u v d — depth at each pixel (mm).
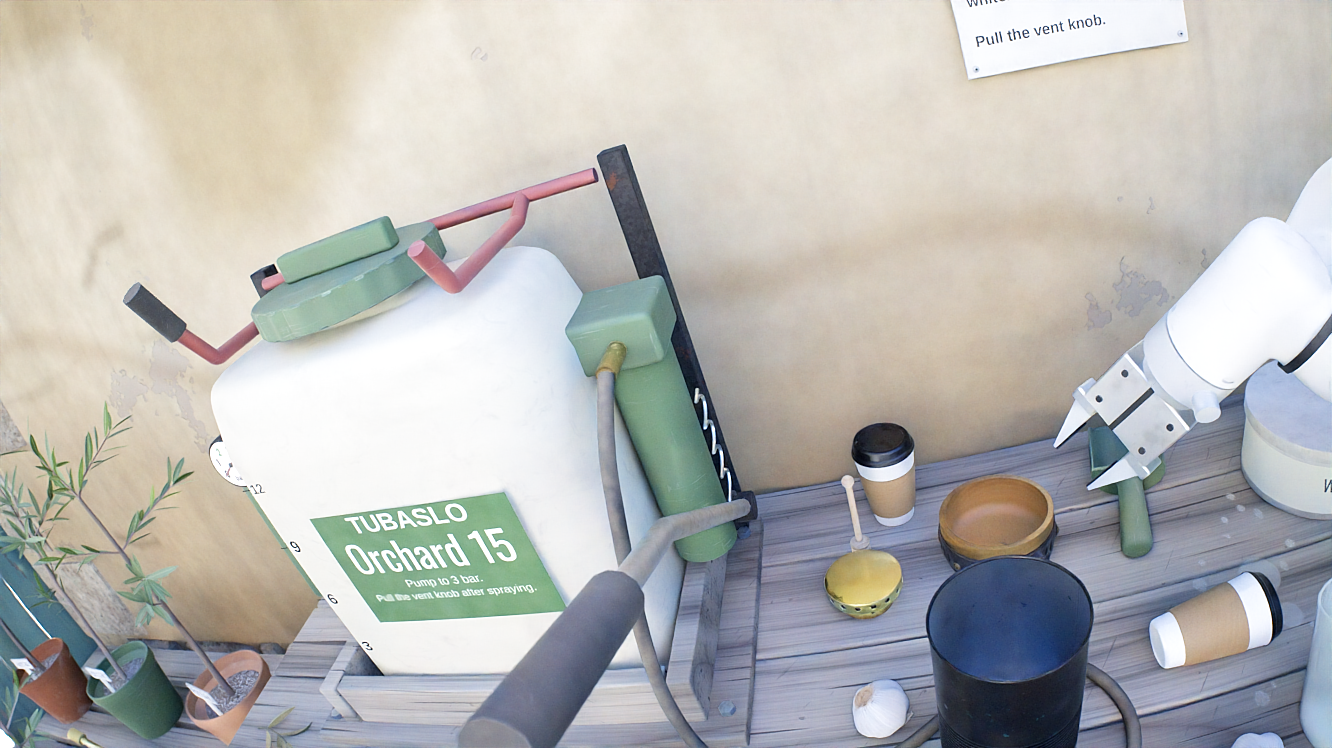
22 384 1058
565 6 672
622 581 331
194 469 1064
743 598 731
